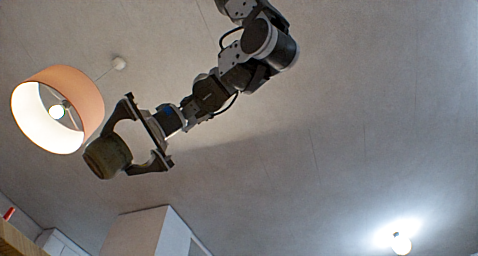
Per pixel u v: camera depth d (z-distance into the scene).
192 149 2.211
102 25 1.561
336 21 1.565
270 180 2.446
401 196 2.641
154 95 1.892
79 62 1.712
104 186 2.520
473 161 2.342
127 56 1.701
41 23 1.516
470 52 1.636
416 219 2.942
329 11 1.528
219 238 3.079
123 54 1.691
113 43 1.640
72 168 2.369
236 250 3.262
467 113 1.975
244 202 2.646
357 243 3.224
